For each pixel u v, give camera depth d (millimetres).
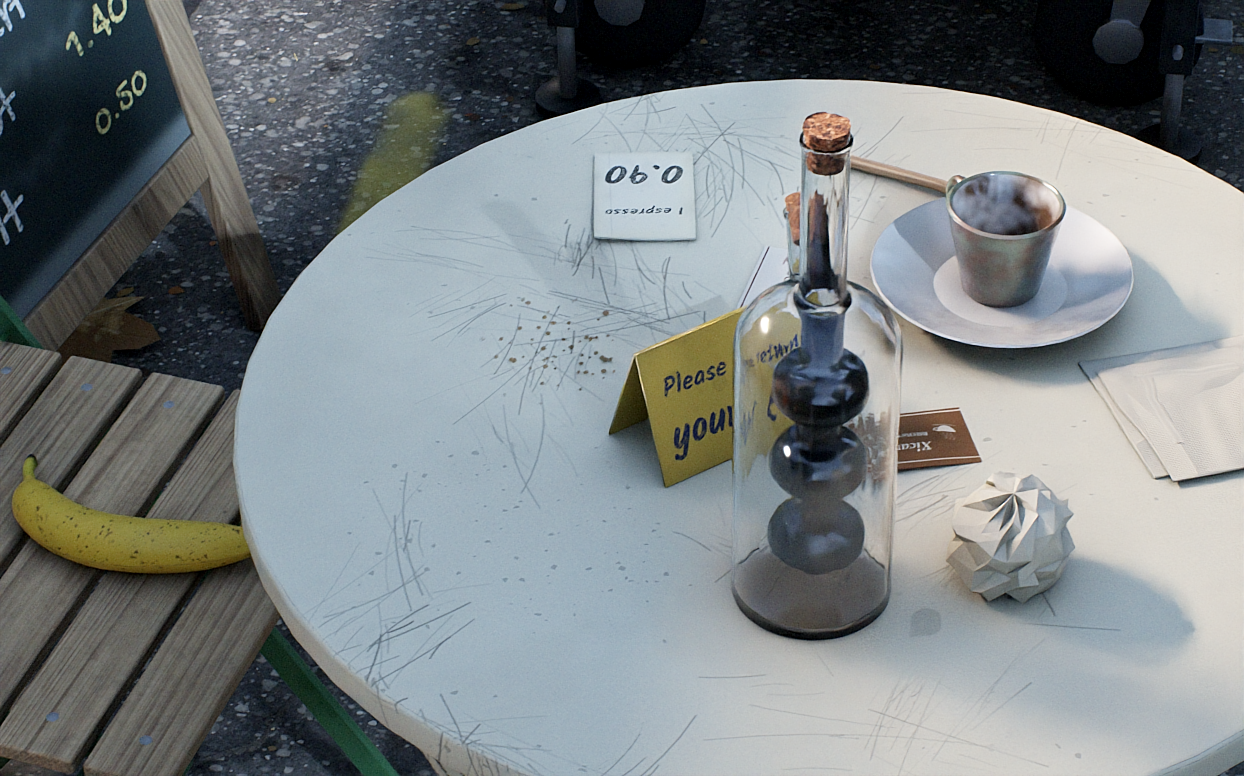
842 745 1345
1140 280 1612
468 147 3024
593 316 1598
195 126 2674
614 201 1676
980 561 1401
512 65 3142
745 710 1364
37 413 1984
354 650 1401
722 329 1484
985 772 1330
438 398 1546
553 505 1478
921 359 1562
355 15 3228
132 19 2591
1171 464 1486
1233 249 1632
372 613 1420
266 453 1515
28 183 2468
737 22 3198
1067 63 3025
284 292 2840
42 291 2490
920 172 1696
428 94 3102
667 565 1442
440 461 1507
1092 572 1431
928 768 1333
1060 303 1589
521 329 1590
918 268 1610
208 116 2692
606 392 1547
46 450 1953
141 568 1842
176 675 1786
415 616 1418
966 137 1722
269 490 1492
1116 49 2996
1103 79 3029
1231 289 1604
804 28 3186
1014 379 1547
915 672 1381
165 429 1968
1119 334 1575
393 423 1531
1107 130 1725
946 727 1352
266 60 3162
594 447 1513
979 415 1525
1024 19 3191
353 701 2408
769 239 1648
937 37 3166
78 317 2527
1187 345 1564
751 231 1655
